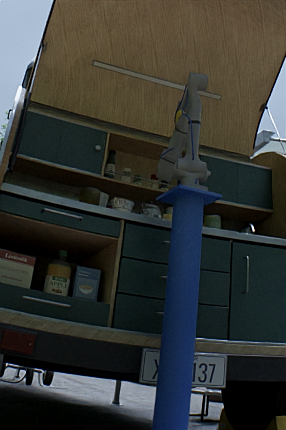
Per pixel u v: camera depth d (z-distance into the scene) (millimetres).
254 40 2760
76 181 2310
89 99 2666
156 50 2703
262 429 1858
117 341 1346
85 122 2644
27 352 1216
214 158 2495
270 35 2763
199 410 3213
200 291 1601
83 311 1445
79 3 2603
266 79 2817
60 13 2602
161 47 2703
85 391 4024
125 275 1564
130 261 1601
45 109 2614
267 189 2473
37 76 2625
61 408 2444
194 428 2169
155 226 1735
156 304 1529
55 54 2642
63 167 2205
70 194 2344
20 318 1306
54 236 1741
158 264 1623
